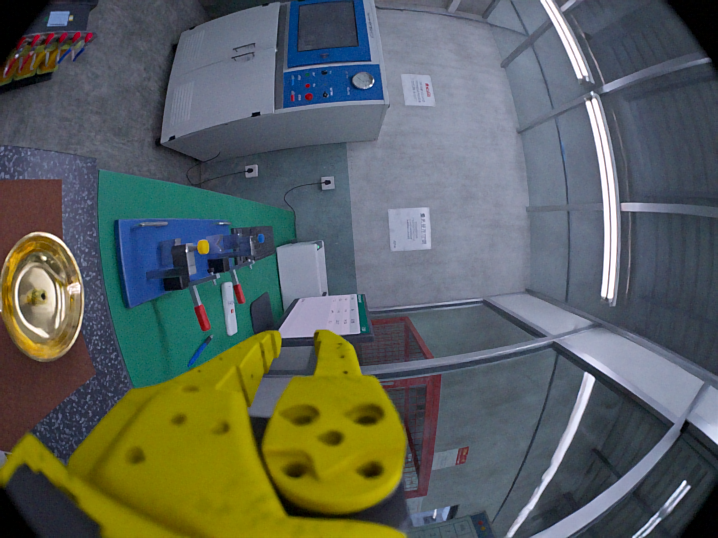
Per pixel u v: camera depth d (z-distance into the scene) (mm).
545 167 1824
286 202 1768
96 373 179
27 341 73
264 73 1072
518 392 2197
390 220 1878
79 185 162
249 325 879
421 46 1621
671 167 1296
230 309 708
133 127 925
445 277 1966
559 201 1879
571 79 1635
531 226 1914
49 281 109
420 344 1471
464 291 1990
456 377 2124
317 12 1119
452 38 1598
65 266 124
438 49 1626
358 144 1779
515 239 1929
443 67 1663
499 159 1813
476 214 1888
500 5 1469
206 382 64
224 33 990
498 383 2161
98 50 431
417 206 1869
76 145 556
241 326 809
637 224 1932
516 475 2487
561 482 2693
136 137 972
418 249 1920
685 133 850
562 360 2164
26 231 92
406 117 1747
